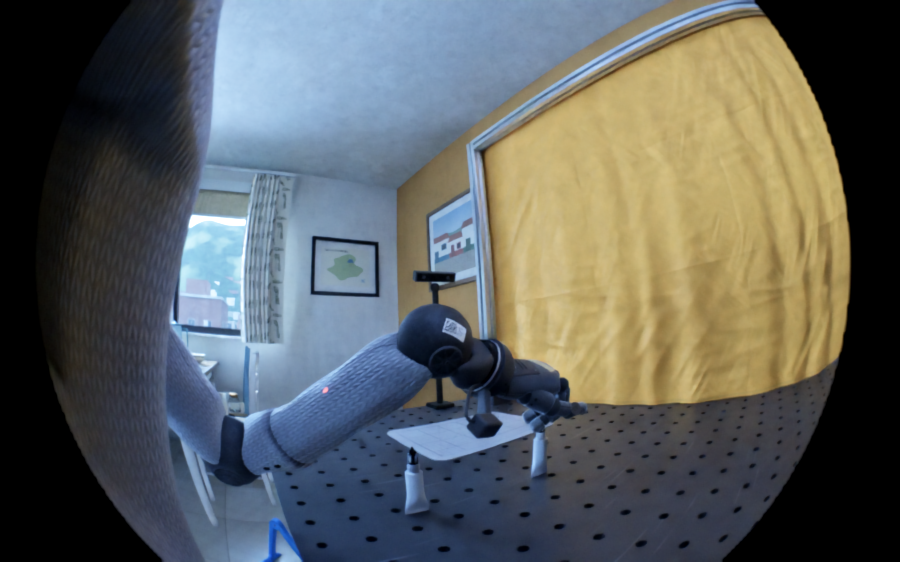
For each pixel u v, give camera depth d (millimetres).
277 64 1399
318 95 1756
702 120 503
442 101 1953
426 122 2182
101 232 61
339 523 251
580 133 831
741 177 429
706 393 470
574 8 1106
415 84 1771
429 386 2477
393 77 1691
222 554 538
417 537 236
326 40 1312
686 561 72
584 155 822
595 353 755
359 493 337
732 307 457
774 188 349
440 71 1666
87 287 53
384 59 1530
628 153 699
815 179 208
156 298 99
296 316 2515
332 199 2881
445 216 2448
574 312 820
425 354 276
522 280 997
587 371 765
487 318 1056
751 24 208
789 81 178
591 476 331
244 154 2250
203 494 790
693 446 300
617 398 669
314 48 1352
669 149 593
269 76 1478
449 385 2253
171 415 196
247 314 2148
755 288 403
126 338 76
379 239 3066
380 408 279
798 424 111
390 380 274
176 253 117
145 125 67
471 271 2139
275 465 260
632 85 663
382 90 1800
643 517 188
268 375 2273
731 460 196
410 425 705
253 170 2349
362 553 197
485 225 1134
